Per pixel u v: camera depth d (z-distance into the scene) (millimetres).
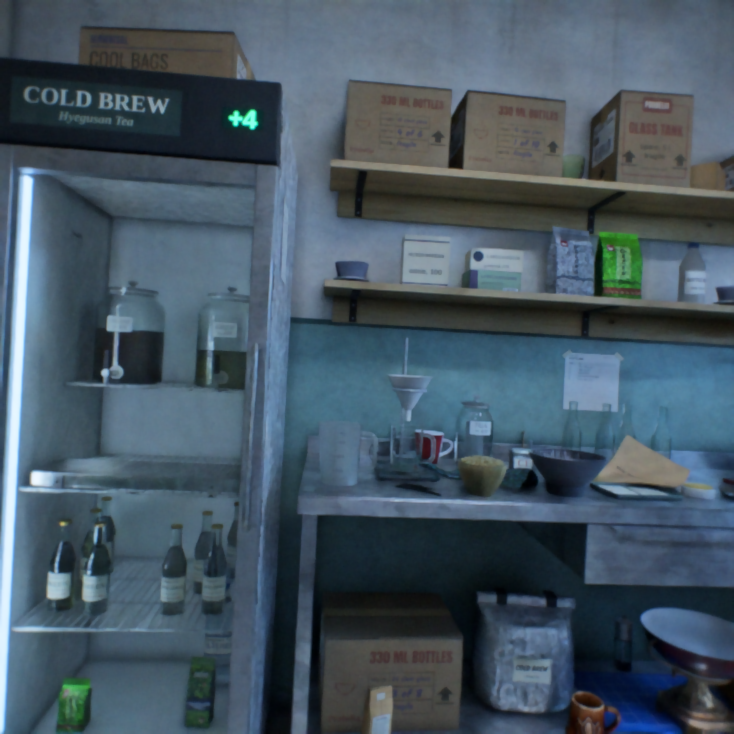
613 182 1723
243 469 1238
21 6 1812
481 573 1939
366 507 1301
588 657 1970
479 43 1932
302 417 1888
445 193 1856
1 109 1195
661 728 1573
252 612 1241
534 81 1948
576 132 1960
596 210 1951
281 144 1287
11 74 1196
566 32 1956
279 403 1604
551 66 1952
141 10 1842
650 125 1746
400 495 1338
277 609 1884
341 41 1894
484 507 1323
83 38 1415
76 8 1826
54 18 1820
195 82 1227
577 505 1341
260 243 1239
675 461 1975
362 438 1887
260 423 1240
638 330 1964
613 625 1977
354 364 1901
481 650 1631
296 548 1888
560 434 1959
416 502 1310
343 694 1482
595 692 1734
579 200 1855
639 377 1981
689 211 1912
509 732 1524
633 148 1743
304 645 1323
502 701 1591
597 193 1774
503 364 1942
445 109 1693
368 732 1383
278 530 1837
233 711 1238
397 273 1912
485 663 1617
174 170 1224
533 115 1717
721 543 1376
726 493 1480
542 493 1443
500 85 1938
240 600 1239
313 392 1891
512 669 1582
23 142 1204
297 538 1888
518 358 1946
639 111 1745
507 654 1591
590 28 1963
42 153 1202
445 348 1926
